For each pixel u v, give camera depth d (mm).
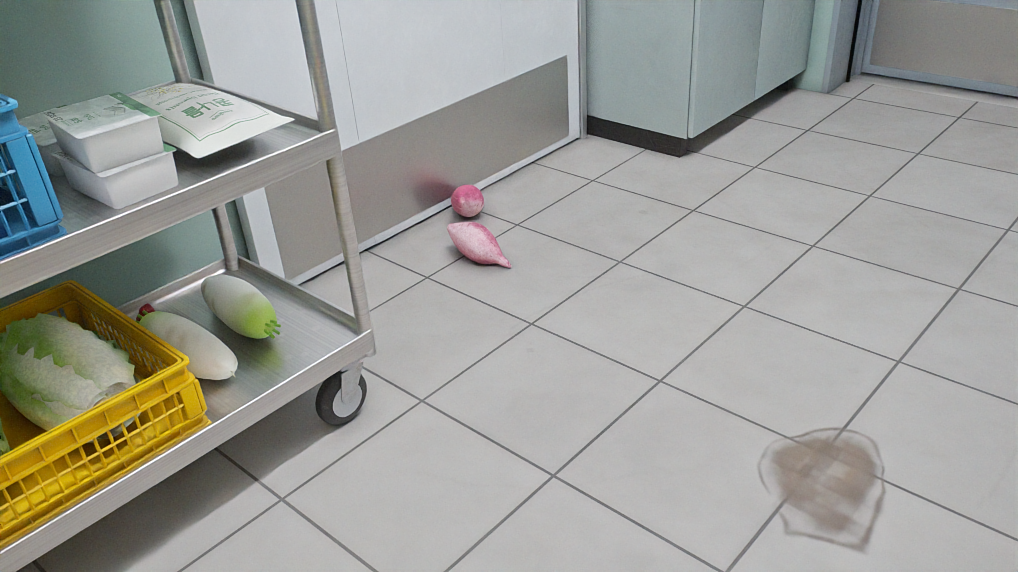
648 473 1350
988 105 2515
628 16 2255
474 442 1434
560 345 1650
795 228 1978
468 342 1677
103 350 1226
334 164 1265
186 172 1195
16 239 992
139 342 1311
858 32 2704
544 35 2237
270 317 1414
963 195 2061
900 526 1234
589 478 1348
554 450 1406
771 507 1277
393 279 1897
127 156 1096
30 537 1090
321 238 1892
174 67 1457
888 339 1604
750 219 2028
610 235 2004
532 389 1543
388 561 1235
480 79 2110
